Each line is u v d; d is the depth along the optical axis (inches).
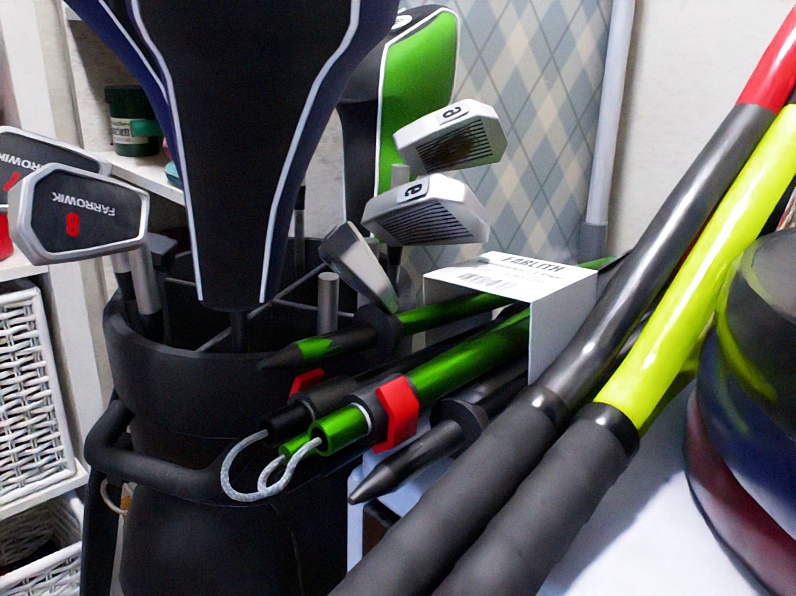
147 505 17.61
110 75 41.74
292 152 11.75
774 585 9.55
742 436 9.55
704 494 11.14
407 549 9.26
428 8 21.18
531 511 9.39
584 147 30.35
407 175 18.16
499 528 9.30
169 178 35.03
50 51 44.01
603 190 30.33
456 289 16.09
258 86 10.26
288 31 9.26
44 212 12.49
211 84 10.25
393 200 15.74
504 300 16.75
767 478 9.03
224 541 16.83
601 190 30.32
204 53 9.58
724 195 13.88
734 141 13.17
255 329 18.96
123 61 19.46
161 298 20.87
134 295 17.55
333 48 9.93
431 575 9.30
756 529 9.78
